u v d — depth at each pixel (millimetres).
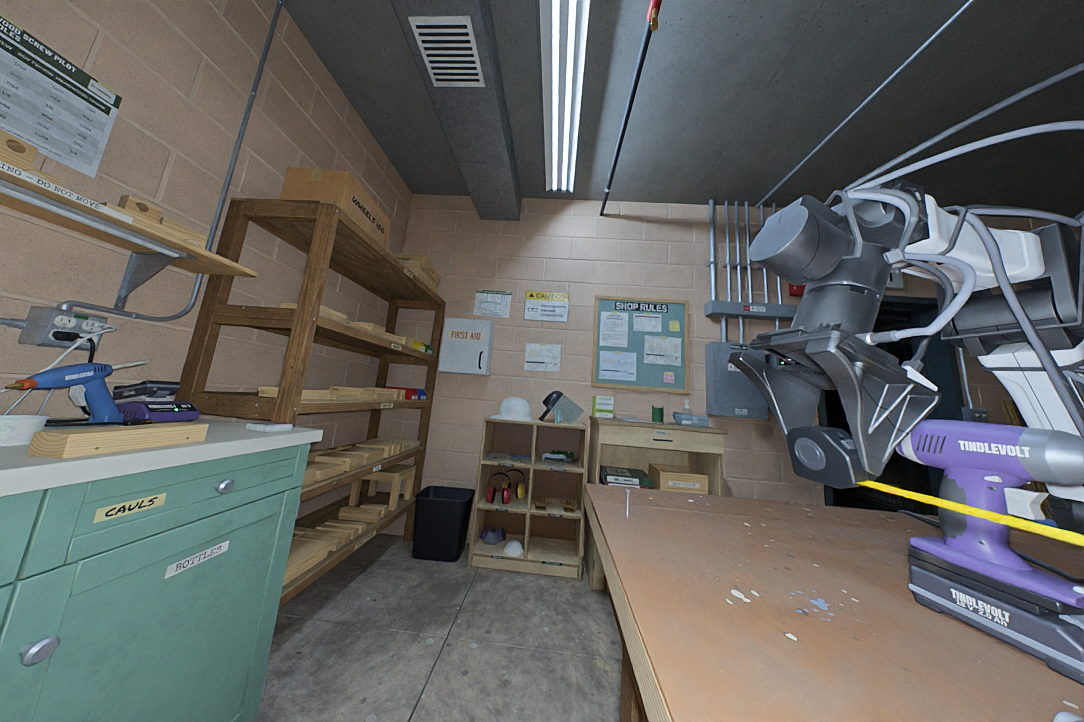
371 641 1194
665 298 2266
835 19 1219
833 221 273
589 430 2128
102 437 504
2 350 703
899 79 1411
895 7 1168
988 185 1970
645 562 392
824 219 271
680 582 352
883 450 235
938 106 1514
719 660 245
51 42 737
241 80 1172
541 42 1326
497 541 1876
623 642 483
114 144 855
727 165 1990
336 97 1649
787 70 1415
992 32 1214
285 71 1347
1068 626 260
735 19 1246
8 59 681
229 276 1127
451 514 1824
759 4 1194
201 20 1032
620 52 1398
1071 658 250
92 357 747
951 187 2013
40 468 423
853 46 1302
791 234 259
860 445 234
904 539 541
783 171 2000
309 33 1417
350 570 1640
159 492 579
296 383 1024
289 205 1144
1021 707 221
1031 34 1209
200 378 1057
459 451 2150
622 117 1716
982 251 304
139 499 551
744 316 2155
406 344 1794
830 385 295
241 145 1193
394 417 2216
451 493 2071
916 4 1154
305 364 1055
